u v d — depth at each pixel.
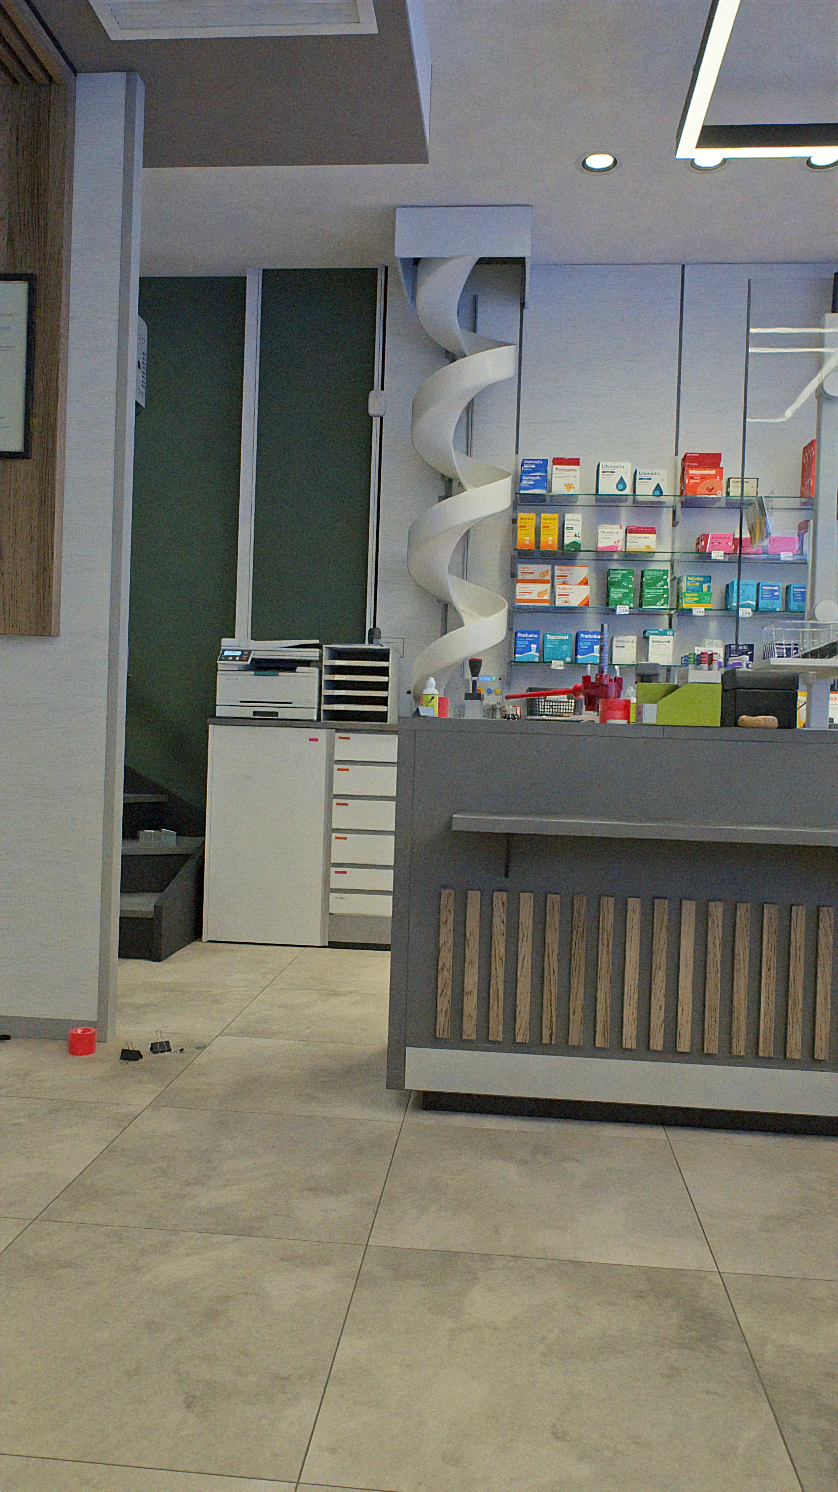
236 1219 1.952
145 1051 2.942
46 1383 1.449
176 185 4.200
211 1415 1.393
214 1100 2.573
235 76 2.991
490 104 3.593
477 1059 2.462
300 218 4.436
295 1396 1.438
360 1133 2.392
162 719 5.068
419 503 4.842
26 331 2.944
